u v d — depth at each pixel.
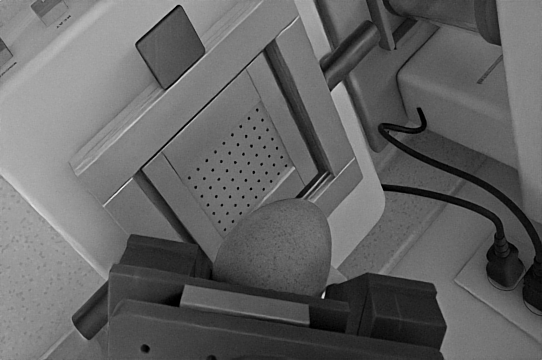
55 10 0.284
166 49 0.263
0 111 0.257
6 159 0.266
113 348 0.144
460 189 0.572
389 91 0.572
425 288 0.175
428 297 0.175
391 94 0.576
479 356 0.452
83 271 0.452
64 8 0.287
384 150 0.630
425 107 0.550
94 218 0.306
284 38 0.302
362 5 0.507
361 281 0.185
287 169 0.356
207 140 0.308
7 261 0.410
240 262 0.239
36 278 0.429
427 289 0.175
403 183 0.602
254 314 0.148
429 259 0.535
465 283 0.494
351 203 0.436
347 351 0.141
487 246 0.507
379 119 0.578
